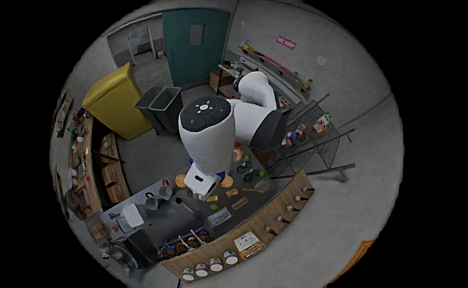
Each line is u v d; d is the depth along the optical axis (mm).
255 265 228
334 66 523
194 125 106
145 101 1105
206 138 112
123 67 657
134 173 1401
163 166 1573
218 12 610
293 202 426
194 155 142
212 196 753
